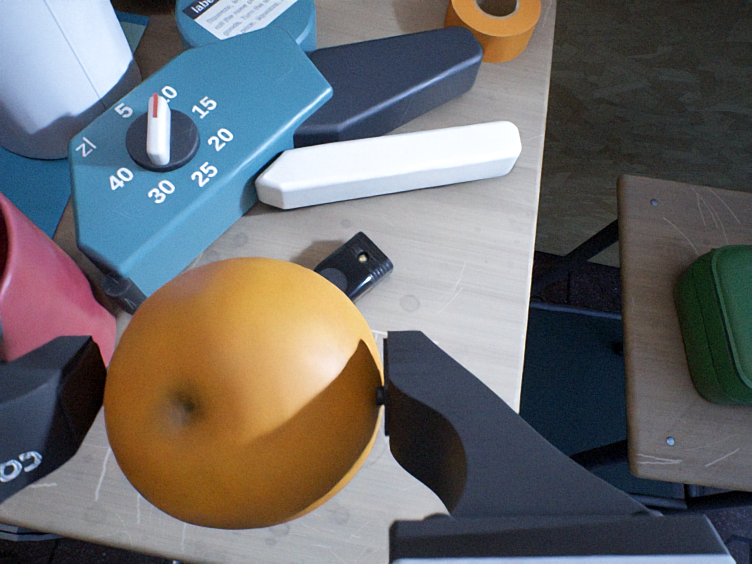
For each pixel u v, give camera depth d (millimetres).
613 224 646
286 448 120
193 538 248
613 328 1232
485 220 316
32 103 264
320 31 355
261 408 117
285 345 122
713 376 481
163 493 124
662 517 74
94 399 138
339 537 253
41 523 246
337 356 128
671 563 68
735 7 635
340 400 127
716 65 713
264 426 117
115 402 126
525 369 1185
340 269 281
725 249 493
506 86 350
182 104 278
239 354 119
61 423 126
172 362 121
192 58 289
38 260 201
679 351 530
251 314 123
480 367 285
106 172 262
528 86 352
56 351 132
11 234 187
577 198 1045
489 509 87
